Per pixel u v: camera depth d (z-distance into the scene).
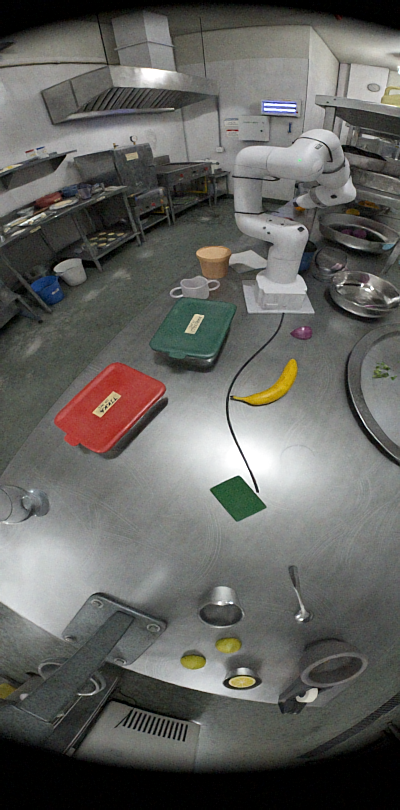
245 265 0.802
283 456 0.503
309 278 0.771
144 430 0.544
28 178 1.364
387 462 0.479
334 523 0.426
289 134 1.836
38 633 0.768
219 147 2.310
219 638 0.305
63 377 1.667
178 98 1.299
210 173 2.415
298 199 0.536
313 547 0.405
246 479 0.485
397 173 0.500
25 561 0.392
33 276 2.107
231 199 3.250
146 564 0.402
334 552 0.395
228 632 0.313
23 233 1.307
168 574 0.390
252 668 0.250
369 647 0.250
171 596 0.364
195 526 0.441
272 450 0.511
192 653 0.282
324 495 0.457
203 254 0.703
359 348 0.597
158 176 2.022
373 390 0.562
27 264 2.054
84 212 2.169
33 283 1.911
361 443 0.505
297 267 0.577
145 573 0.391
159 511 0.458
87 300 2.054
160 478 0.492
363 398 0.532
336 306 0.702
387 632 0.267
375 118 0.335
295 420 0.540
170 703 0.475
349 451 0.498
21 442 1.442
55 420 0.473
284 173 0.325
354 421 0.530
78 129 1.223
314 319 0.677
